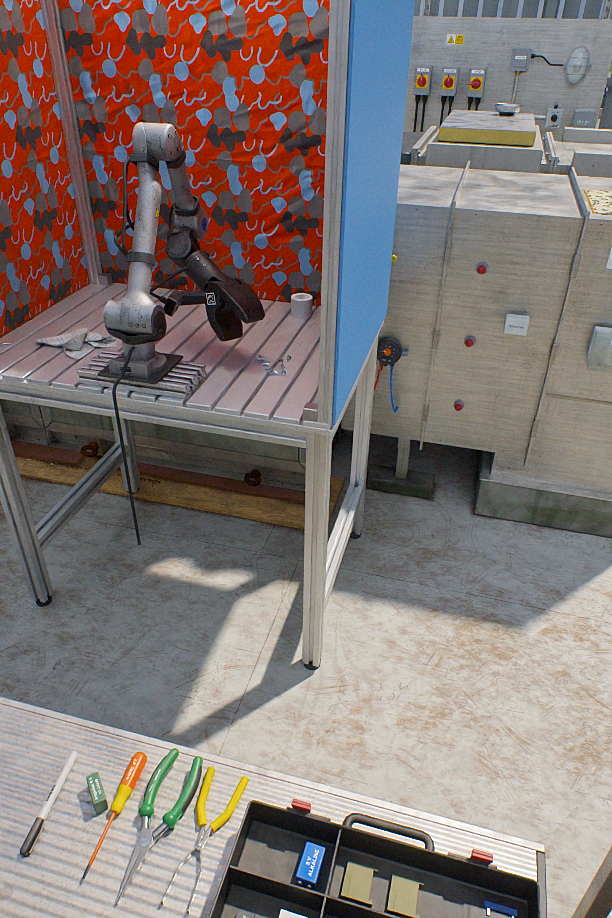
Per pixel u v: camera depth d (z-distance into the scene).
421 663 1.724
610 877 0.781
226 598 1.905
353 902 0.804
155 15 1.503
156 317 1.295
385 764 1.487
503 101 3.931
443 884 0.822
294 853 0.850
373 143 1.171
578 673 1.706
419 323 1.960
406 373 2.061
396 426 2.175
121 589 1.928
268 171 1.625
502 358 1.951
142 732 1.544
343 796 0.918
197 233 1.477
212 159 1.646
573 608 1.896
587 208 1.684
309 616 1.589
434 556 2.071
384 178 1.350
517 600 1.918
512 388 1.995
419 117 4.094
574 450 2.052
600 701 1.636
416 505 2.288
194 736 1.537
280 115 1.548
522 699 1.637
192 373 1.366
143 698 1.621
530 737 1.550
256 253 1.750
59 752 0.965
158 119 1.628
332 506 2.255
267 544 2.105
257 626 1.819
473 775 1.469
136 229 1.291
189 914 0.794
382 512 2.253
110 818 0.876
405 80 1.410
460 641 1.787
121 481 2.355
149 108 1.619
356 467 1.981
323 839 0.862
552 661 1.736
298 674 1.688
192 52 1.524
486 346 1.944
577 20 3.633
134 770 0.922
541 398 1.964
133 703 1.609
